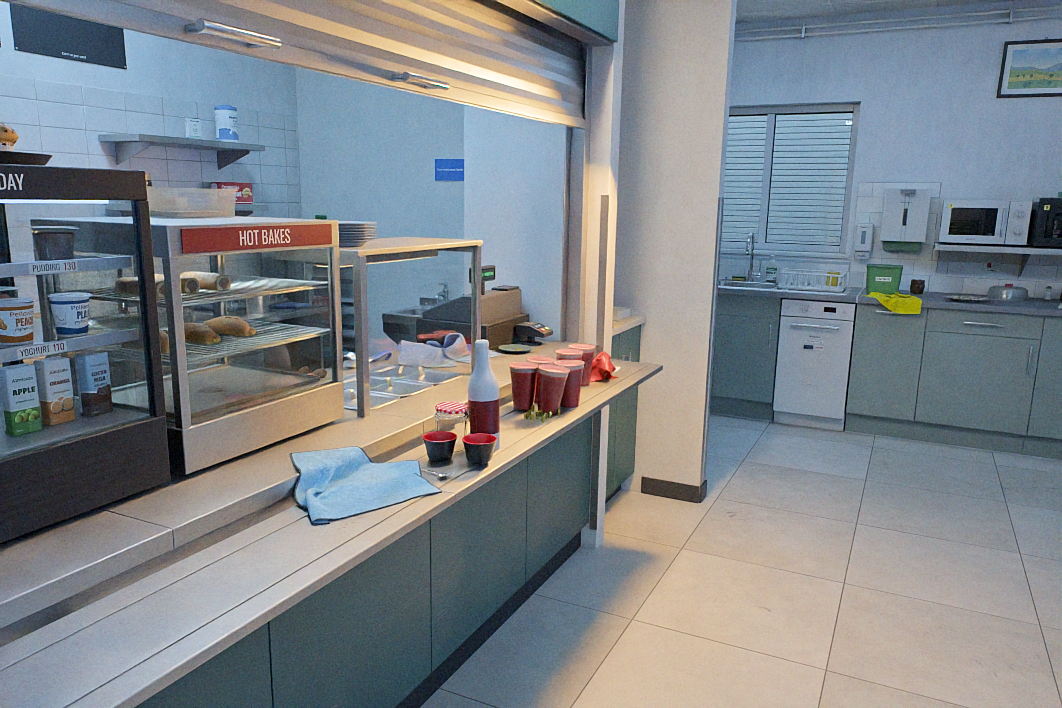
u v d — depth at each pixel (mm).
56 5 1169
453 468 1877
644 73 3662
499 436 2013
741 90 5567
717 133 3565
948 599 3015
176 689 1450
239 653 1584
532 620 2806
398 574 2075
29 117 3235
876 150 5259
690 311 3764
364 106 4374
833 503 3949
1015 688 2472
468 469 1863
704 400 3812
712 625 2796
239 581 1316
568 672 2504
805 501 3968
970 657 2634
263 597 1265
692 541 3479
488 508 2502
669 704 2356
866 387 5003
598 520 3369
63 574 1216
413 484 1750
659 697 2388
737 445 4852
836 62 5272
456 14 2185
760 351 5255
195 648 1122
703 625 2795
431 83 1947
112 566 1286
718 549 3404
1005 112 4909
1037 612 2935
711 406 5538
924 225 5083
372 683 2020
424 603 2210
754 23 5453
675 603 2942
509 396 2544
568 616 2837
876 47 5154
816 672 2530
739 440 4954
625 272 3874
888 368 4926
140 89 3674
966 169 5053
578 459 3173
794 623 2820
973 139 5008
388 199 4413
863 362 4984
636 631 2748
